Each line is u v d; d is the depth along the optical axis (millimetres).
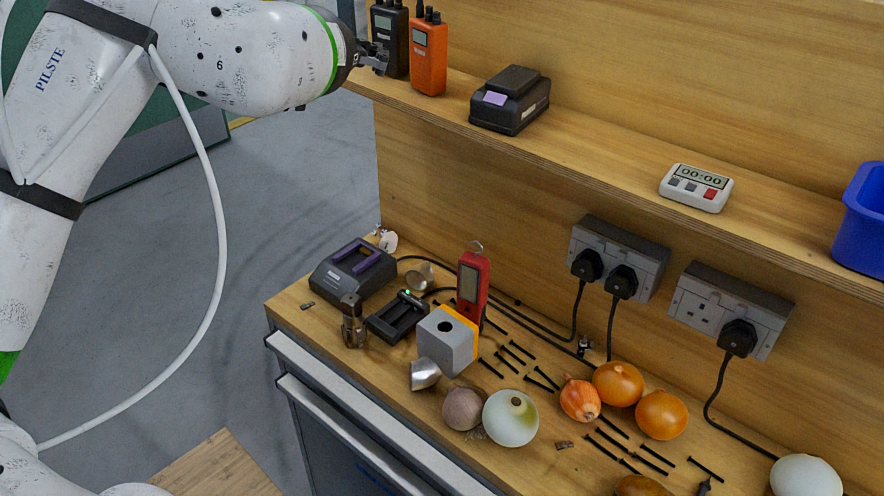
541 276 1136
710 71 749
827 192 730
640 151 812
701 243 877
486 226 1168
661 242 922
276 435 2008
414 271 1254
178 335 2350
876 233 587
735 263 857
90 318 2420
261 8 529
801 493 833
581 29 834
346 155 3393
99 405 2099
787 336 861
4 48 2469
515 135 840
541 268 1125
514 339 1138
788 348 869
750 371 932
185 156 3329
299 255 2722
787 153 737
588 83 869
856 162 693
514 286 1202
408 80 986
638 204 738
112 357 2265
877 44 626
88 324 2395
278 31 522
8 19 2437
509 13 897
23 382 2175
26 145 504
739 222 690
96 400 2115
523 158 823
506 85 828
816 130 704
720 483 915
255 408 2090
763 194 734
